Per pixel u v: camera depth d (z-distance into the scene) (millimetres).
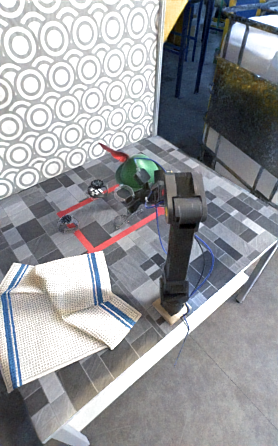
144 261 969
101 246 1014
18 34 876
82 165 1356
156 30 1181
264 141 1582
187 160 1388
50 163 1241
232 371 1361
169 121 3112
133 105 1346
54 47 965
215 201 1182
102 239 1037
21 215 1121
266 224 1092
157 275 931
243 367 1373
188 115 3215
